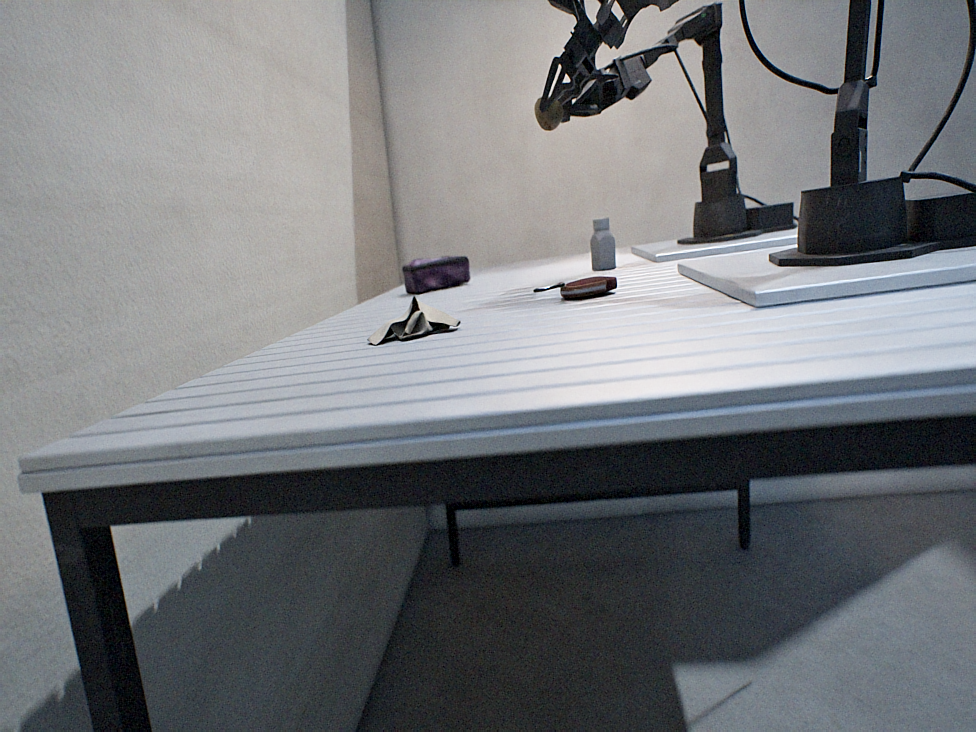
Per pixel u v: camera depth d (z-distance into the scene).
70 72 0.713
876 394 0.375
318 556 1.334
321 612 1.327
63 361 0.672
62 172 0.690
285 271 1.268
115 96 0.785
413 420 0.433
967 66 0.719
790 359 0.433
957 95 0.722
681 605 1.749
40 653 0.619
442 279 1.400
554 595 1.895
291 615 1.182
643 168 2.089
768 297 0.627
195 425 0.512
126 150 0.799
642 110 2.056
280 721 1.106
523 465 0.431
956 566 1.734
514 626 1.778
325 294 1.490
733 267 0.856
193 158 0.954
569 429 0.410
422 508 2.363
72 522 0.507
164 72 0.894
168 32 0.911
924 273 0.599
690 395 0.396
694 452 0.409
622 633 1.674
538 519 2.375
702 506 2.271
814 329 0.505
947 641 1.473
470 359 0.602
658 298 0.798
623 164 2.096
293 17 1.402
